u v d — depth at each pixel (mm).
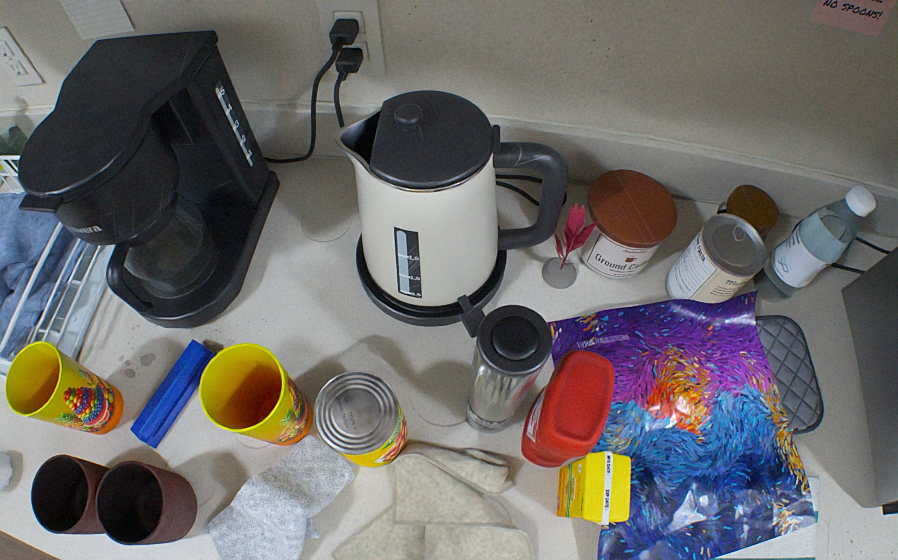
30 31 499
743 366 521
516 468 482
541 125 590
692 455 474
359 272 564
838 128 505
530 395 520
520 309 328
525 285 584
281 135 648
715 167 591
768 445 474
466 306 526
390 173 384
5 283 507
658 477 461
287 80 578
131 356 530
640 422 496
